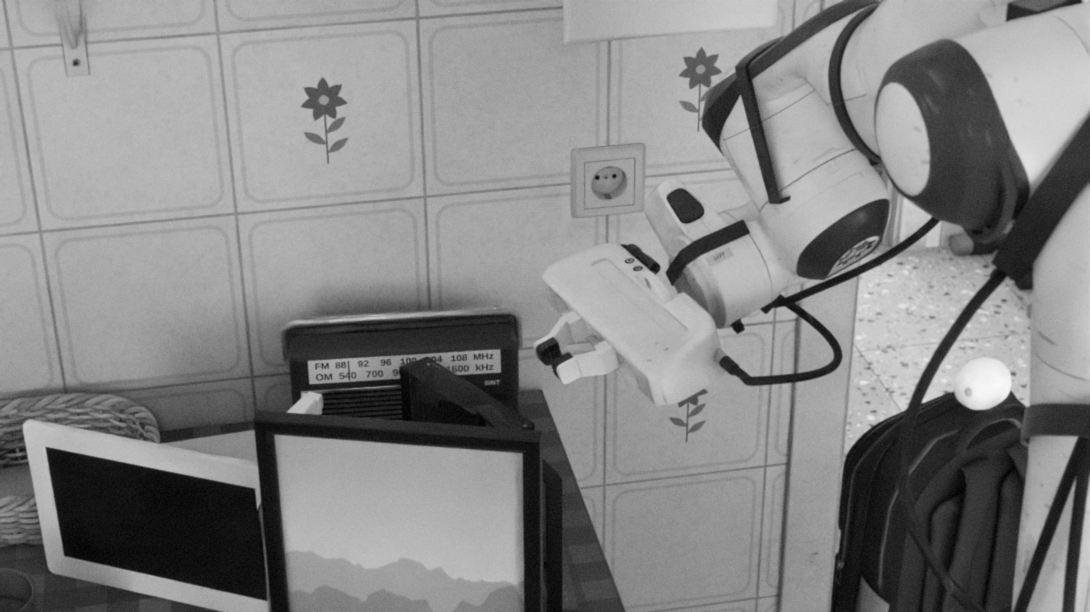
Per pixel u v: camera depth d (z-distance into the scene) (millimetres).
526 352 2069
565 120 1940
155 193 1890
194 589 1729
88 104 1830
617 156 1962
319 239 1951
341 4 1831
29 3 1769
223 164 1889
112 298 1937
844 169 1438
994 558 2728
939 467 2581
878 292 3845
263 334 1993
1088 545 1075
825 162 1440
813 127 1443
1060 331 1045
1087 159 1033
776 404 2172
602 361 1485
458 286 2011
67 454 1710
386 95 1887
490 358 1912
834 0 1920
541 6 1873
